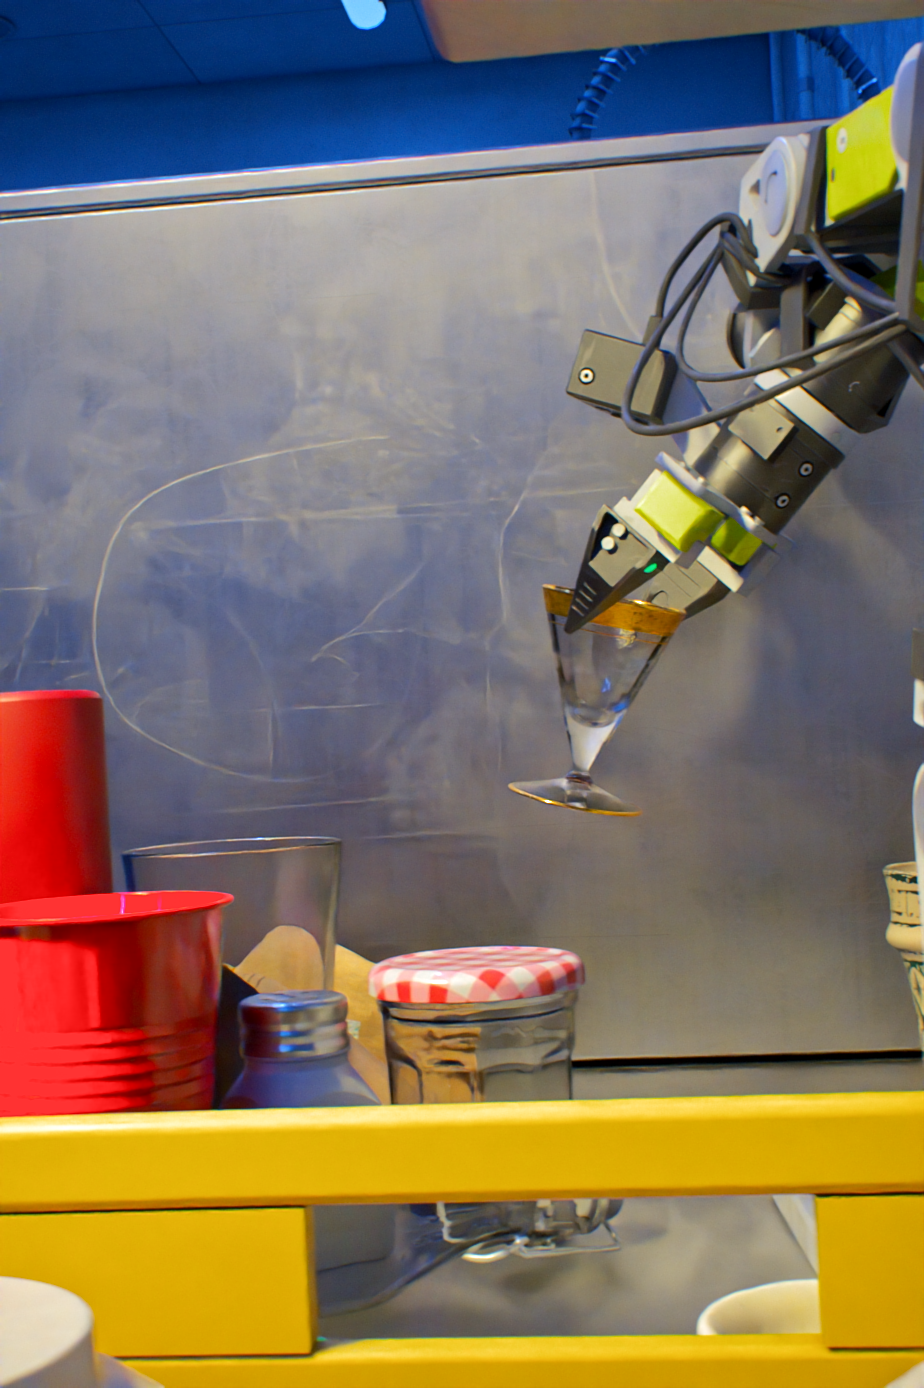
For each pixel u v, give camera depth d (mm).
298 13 4320
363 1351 443
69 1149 450
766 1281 630
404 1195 441
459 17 299
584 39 311
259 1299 444
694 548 858
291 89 4718
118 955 607
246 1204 446
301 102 4715
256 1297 444
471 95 4662
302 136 4714
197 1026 629
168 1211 449
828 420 865
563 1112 437
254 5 4261
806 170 820
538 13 299
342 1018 672
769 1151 430
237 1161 445
